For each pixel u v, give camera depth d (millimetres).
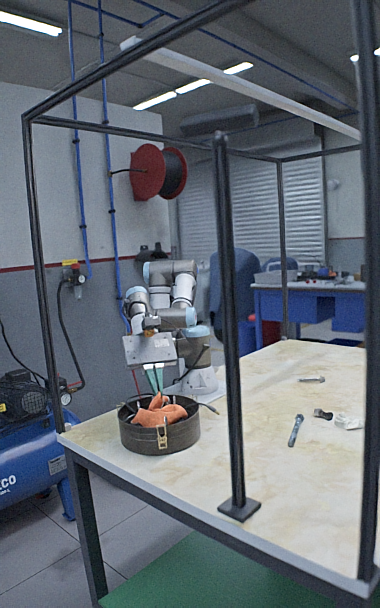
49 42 3658
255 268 5045
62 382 1990
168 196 2711
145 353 1075
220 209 661
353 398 1224
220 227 664
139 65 4406
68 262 2386
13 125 2077
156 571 1293
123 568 1604
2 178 2060
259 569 1275
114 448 1014
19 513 1987
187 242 7990
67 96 860
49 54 3906
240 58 3852
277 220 6614
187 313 1207
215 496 793
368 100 453
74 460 1093
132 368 1056
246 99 5811
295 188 6330
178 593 1196
